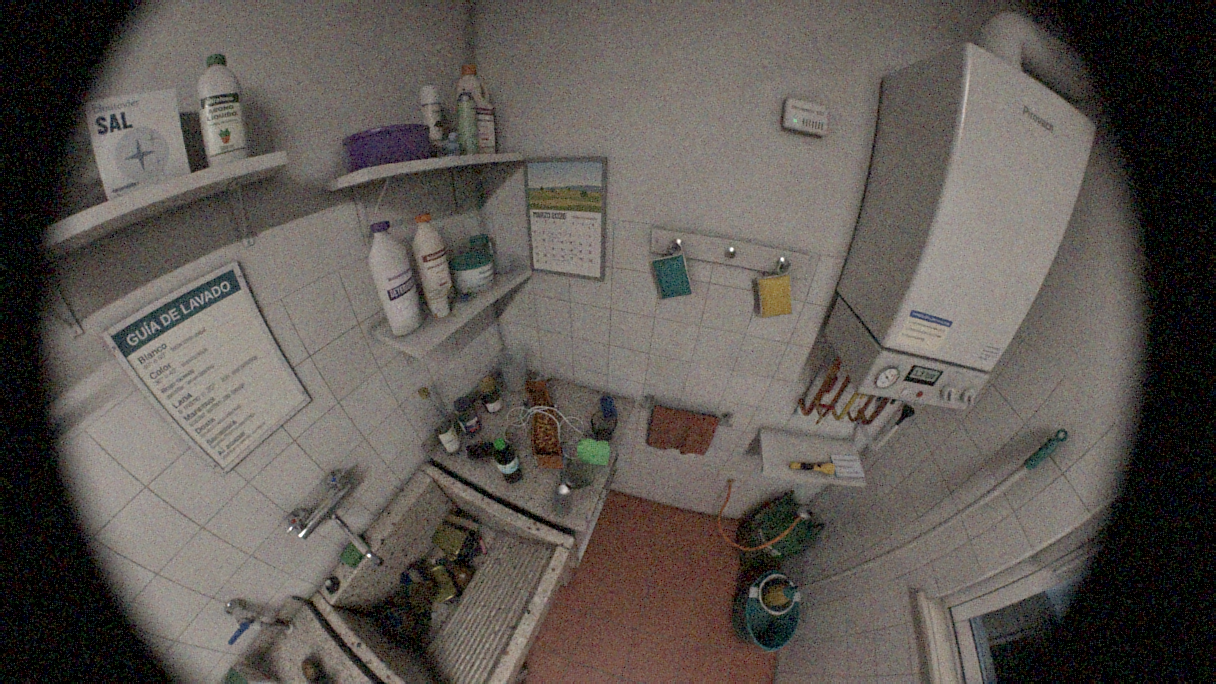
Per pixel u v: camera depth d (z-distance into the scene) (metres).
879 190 0.426
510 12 0.547
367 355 0.607
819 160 0.511
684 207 0.705
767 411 0.914
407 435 0.760
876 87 0.357
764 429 0.943
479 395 1.096
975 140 0.169
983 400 0.332
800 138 0.506
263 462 0.328
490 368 1.171
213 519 0.192
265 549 0.280
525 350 1.202
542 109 0.691
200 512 0.171
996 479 0.226
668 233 0.739
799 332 0.738
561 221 0.846
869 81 0.358
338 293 0.507
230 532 0.217
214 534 0.184
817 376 0.776
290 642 0.212
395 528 0.619
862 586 0.489
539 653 0.764
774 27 0.390
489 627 0.469
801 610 0.700
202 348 0.224
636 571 1.142
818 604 0.632
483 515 0.793
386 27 0.380
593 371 1.118
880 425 0.746
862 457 0.810
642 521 1.399
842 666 0.335
